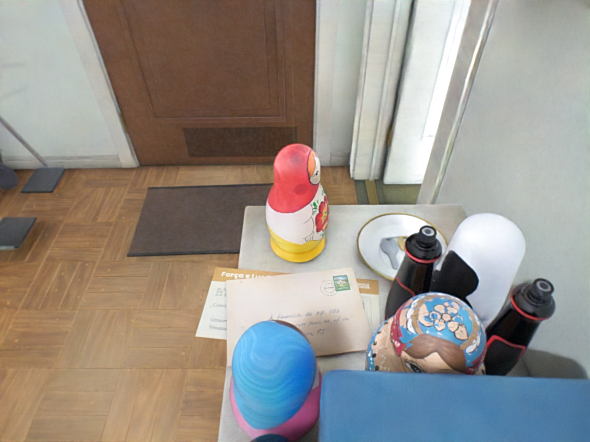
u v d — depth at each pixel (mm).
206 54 1582
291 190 472
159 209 1769
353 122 1804
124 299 1465
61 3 1445
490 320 429
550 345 415
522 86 464
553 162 408
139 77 1646
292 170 457
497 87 522
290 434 359
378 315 496
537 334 438
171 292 1484
